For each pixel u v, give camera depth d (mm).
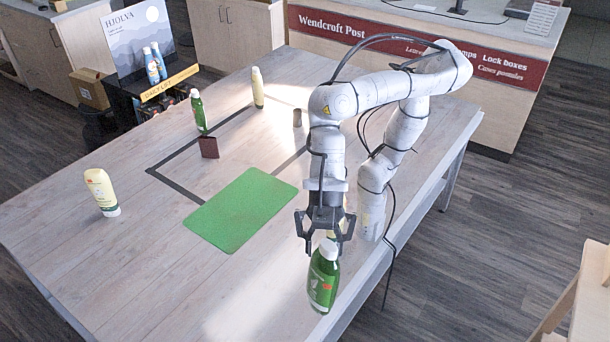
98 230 1482
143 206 1572
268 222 1504
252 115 2040
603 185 2751
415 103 1033
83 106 2795
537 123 3313
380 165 1234
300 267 1353
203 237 1450
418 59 900
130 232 1474
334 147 824
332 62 2466
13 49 3464
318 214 789
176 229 1483
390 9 2741
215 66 3850
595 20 4997
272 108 2086
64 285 1307
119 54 2009
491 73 2616
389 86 849
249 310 1237
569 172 2855
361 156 1787
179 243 1434
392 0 2842
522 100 2608
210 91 2224
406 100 1036
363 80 837
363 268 1350
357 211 1391
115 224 1504
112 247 1423
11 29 3260
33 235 1467
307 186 803
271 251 1404
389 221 1501
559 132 3217
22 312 2082
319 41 3224
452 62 896
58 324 2032
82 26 2984
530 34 2404
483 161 2956
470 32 2550
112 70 3328
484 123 2844
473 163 2941
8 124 3395
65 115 3485
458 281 2200
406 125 1063
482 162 2948
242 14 3302
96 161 1782
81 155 3064
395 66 912
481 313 2055
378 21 2849
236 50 3574
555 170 2873
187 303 1256
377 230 1392
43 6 2911
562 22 2547
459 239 2418
